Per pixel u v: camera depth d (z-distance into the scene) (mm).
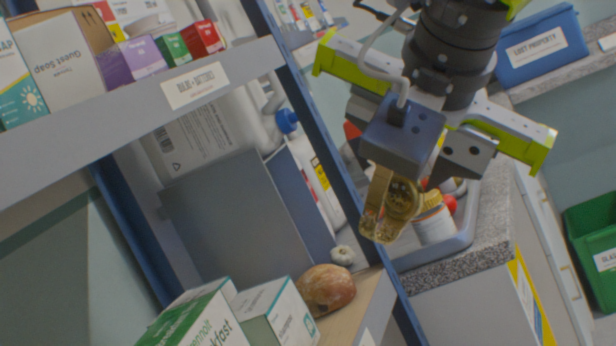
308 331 1030
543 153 537
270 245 1383
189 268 1504
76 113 619
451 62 503
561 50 2483
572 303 2140
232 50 974
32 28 714
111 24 1570
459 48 494
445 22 471
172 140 1381
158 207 1483
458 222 1414
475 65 506
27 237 1123
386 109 482
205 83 864
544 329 1642
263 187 1350
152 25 1099
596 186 2915
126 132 679
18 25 948
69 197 1250
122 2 1647
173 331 778
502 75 2561
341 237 1719
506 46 2522
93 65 755
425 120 479
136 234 1352
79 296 1184
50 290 1128
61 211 1218
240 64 981
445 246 1272
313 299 1128
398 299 1260
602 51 2428
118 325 1245
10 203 511
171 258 1458
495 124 542
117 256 1312
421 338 1245
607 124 2826
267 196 1354
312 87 2657
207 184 1377
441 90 508
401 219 640
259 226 1377
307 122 1203
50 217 1188
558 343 2158
